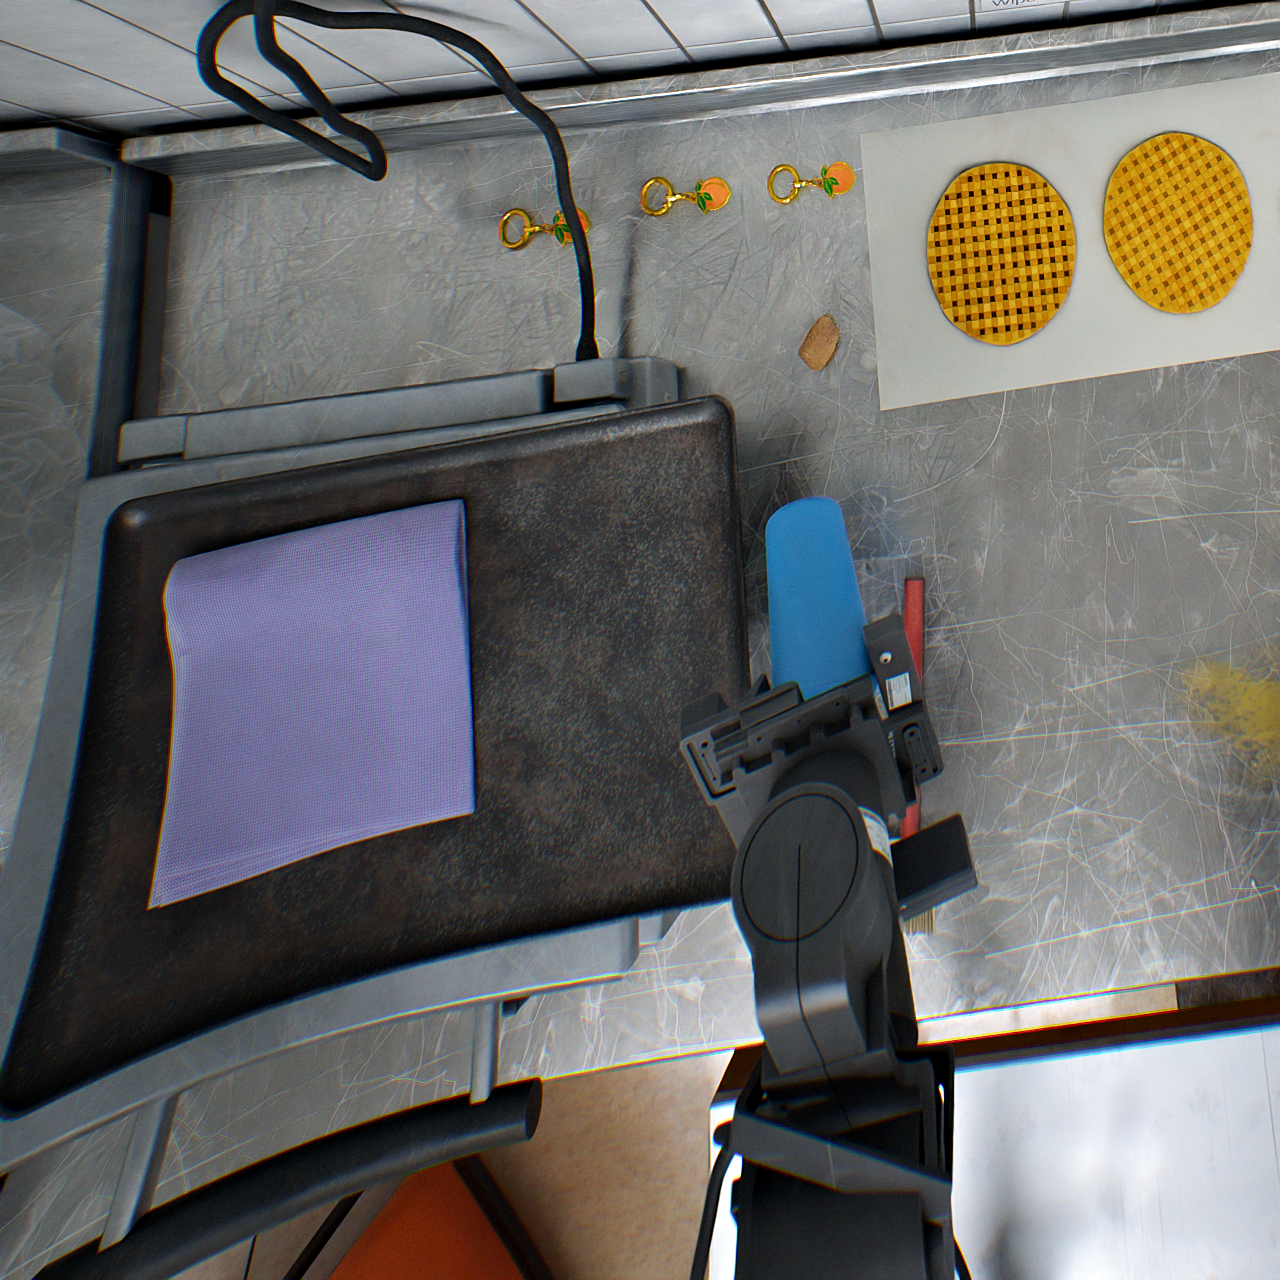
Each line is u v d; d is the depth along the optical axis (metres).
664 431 0.720
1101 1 0.861
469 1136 0.650
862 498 0.846
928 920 0.780
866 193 0.891
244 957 0.662
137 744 0.684
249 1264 1.509
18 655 0.788
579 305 0.874
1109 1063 0.783
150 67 0.763
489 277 0.879
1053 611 0.830
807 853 0.441
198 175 0.892
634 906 0.661
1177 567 0.837
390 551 0.691
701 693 0.689
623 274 0.879
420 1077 0.772
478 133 0.884
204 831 0.670
